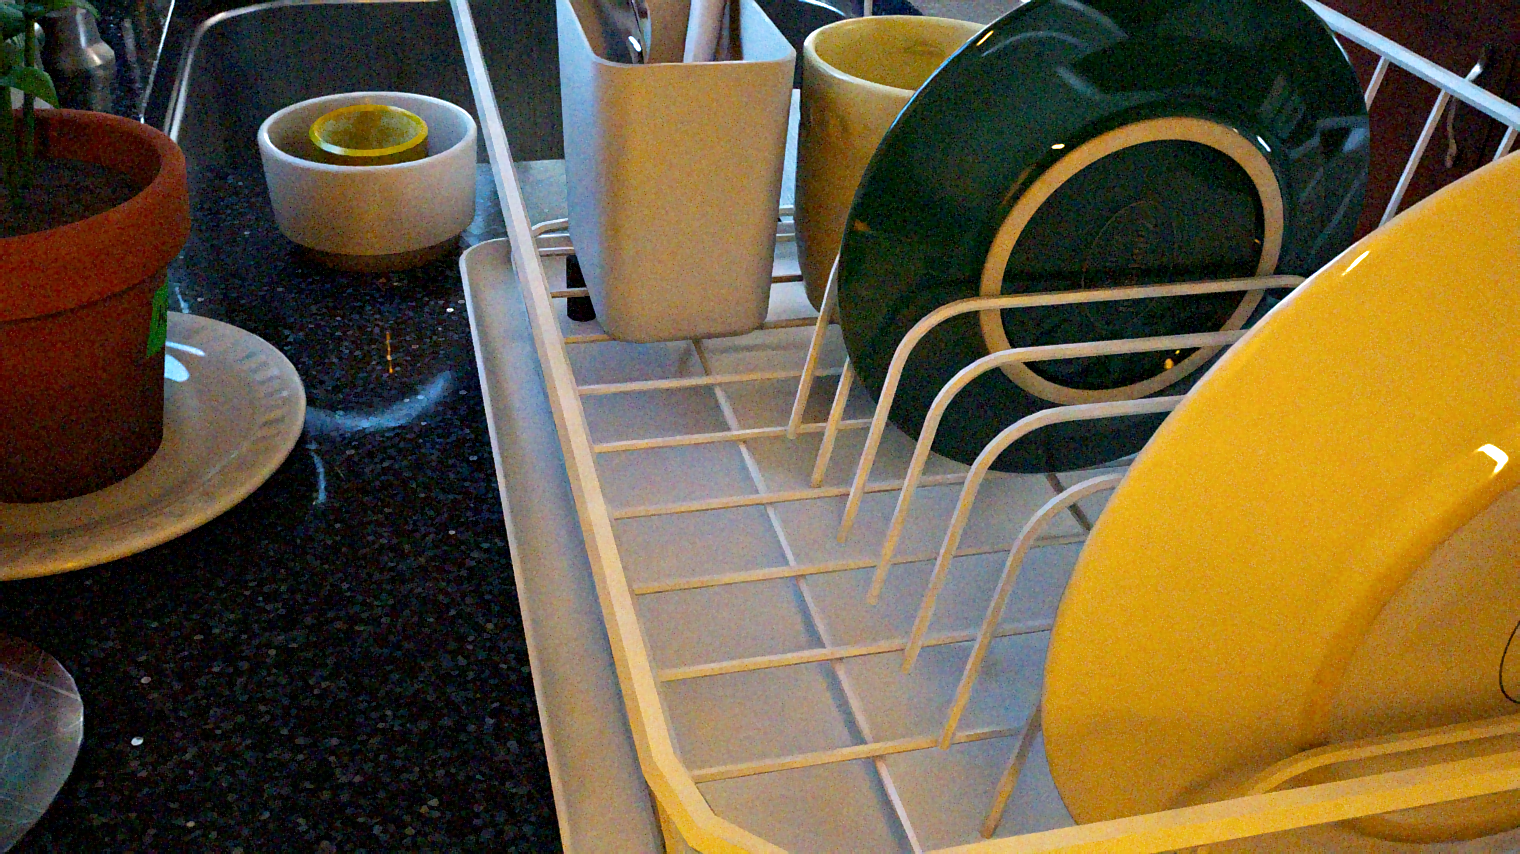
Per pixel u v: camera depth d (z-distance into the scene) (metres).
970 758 0.374
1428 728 0.245
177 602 0.414
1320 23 0.367
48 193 0.421
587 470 0.259
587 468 0.260
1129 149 0.362
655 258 0.465
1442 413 0.211
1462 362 0.208
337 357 0.534
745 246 0.471
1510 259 0.203
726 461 0.484
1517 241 0.202
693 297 0.477
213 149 0.946
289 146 0.608
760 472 0.479
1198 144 0.366
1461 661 0.244
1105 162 0.363
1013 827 0.355
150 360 0.439
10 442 0.419
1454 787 0.206
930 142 0.357
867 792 0.362
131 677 0.388
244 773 0.361
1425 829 0.267
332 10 1.032
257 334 0.545
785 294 0.588
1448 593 0.232
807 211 0.493
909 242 0.370
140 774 0.359
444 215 0.588
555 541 0.442
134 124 0.446
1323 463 0.215
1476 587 0.232
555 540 0.442
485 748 0.373
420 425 0.499
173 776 0.359
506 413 0.498
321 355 0.535
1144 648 0.234
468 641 0.407
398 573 0.431
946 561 0.342
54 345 0.404
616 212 0.455
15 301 0.383
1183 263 0.388
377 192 0.565
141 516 0.426
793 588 0.429
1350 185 0.398
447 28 1.058
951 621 0.420
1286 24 0.363
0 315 0.383
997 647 0.412
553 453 0.482
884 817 0.356
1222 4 0.355
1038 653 0.410
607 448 0.435
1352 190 0.400
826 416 0.511
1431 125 0.489
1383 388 0.210
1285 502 0.218
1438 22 2.120
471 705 0.386
